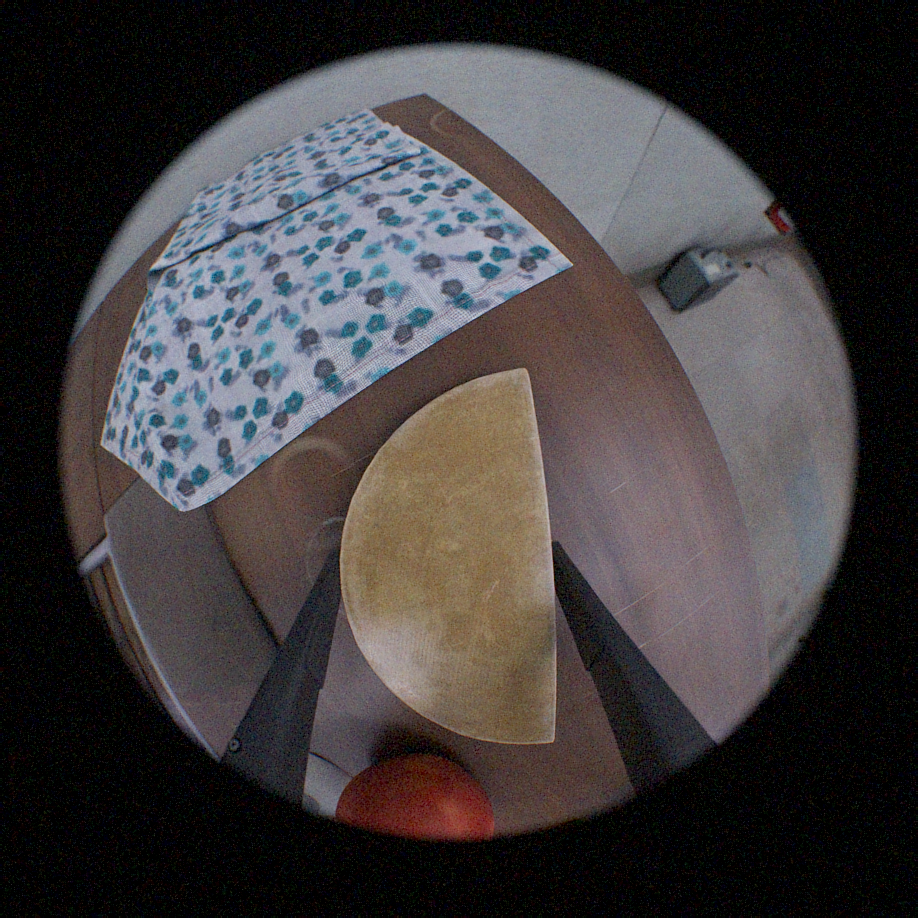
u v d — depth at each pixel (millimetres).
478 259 130
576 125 256
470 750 103
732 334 882
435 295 128
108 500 130
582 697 104
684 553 110
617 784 92
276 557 119
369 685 110
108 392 140
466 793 73
